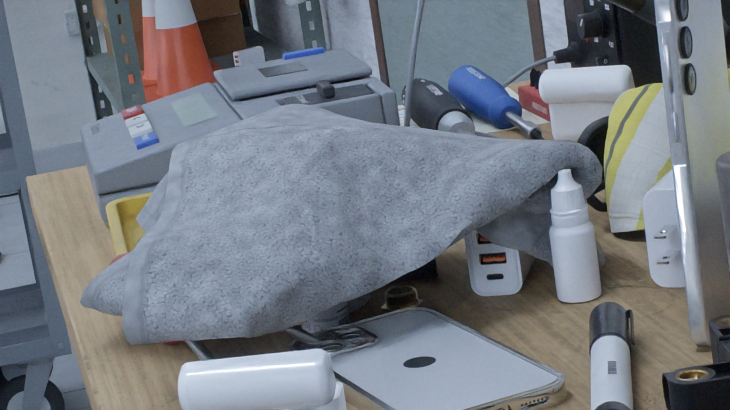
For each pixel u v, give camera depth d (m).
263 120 0.961
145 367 0.921
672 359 0.822
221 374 0.736
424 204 0.902
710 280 0.828
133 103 3.694
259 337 0.940
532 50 2.384
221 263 0.855
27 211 3.232
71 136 5.535
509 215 0.920
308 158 0.908
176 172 0.934
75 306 1.045
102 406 0.874
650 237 0.916
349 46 3.482
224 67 3.953
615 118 1.051
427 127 1.309
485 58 2.604
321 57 1.350
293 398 0.732
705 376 0.678
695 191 0.810
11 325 3.498
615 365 0.776
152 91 3.749
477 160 0.914
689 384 0.673
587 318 0.893
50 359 3.333
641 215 1.005
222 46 4.104
